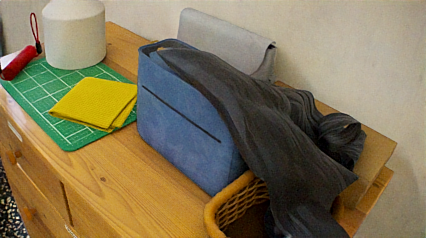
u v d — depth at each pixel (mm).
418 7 561
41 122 697
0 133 894
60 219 785
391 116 675
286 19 749
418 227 715
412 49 598
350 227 574
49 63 870
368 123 715
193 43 844
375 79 670
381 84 666
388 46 627
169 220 555
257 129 455
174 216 562
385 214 763
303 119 588
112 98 768
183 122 579
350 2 643
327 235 423
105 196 576
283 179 445
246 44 756
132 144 683
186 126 577
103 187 591
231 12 834
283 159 455
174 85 564
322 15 692
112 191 586
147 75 608
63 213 745
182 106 567
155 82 597
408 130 660
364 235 822
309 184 459
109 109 737
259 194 582
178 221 555
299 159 470
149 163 649
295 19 735
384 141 644
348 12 654
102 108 737
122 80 849
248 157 448
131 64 919
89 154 648
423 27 569
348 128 624
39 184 791
